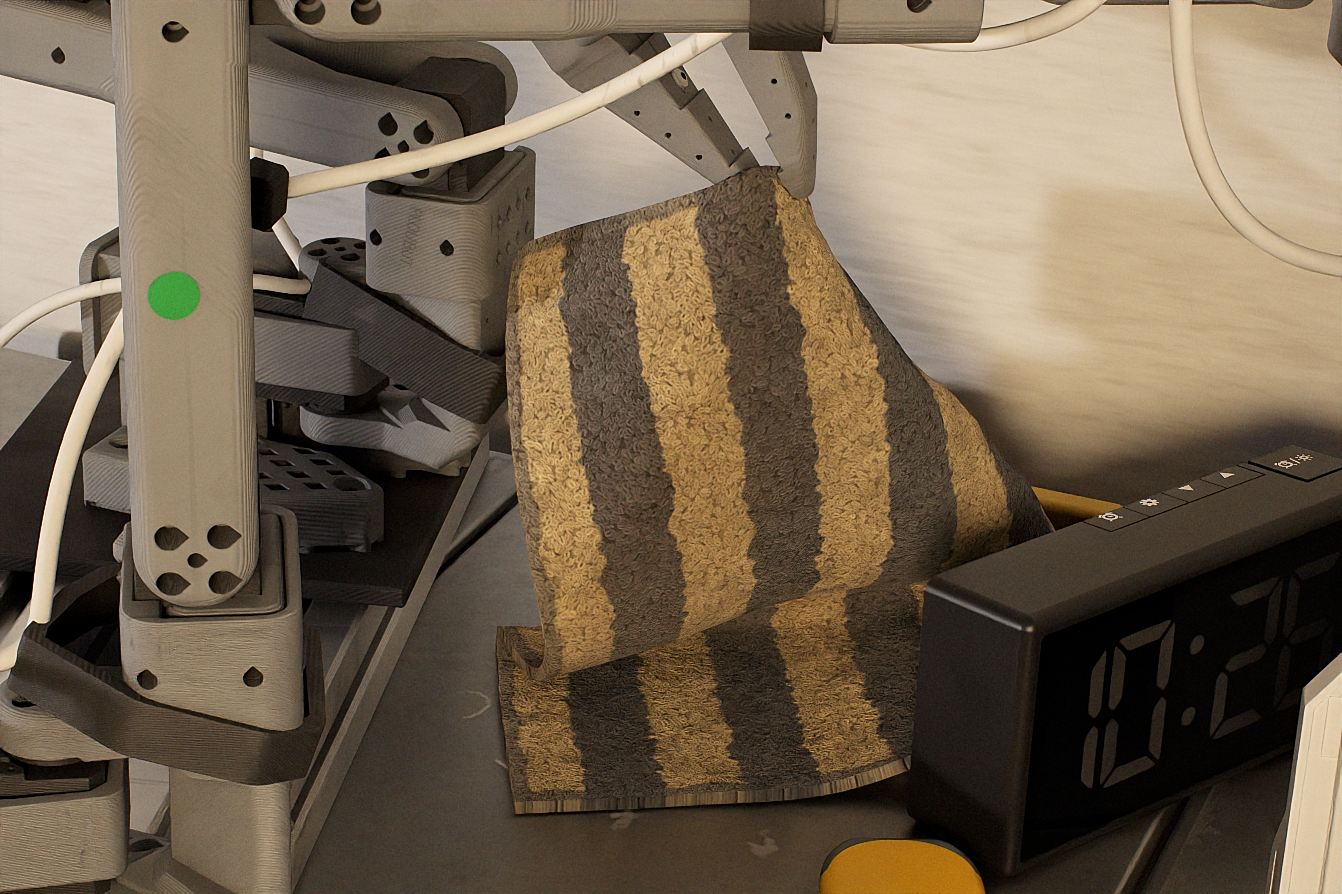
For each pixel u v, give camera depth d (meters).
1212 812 0.828
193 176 0.552
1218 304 0.979
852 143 1.008
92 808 0.616
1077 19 0.560
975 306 1.013
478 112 0.816
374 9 0.548
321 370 0.850
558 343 0.821
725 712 0.859
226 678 0.597
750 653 0.892
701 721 0.854
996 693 0.773
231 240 0.557
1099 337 1.000
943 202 1.003
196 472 0.572
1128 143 0.970
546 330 0.823
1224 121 0.955
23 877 0.619
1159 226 0.977
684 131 0.801
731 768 0.831
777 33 0.554
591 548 0.824
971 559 0.891
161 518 0.575
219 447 0.570
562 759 0.832
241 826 0.623
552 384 0.821
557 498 0.821
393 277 0.822
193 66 0.546
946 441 0.856
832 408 0.827
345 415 0.863
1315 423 0.982
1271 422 0.987
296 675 0.602
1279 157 0.953
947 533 0.873
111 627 0.866
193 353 0.561
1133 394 1.003
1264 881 0.797
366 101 0.798
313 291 0.846
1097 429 1.012
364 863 0.789
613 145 1.043
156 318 0.558
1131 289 0.989
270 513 0.637
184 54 0.544
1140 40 0.956
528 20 0.545
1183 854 0.808
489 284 0.822
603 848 0.800
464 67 0.831
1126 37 0.957
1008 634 0.764
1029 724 0.770
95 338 0.867
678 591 0.838
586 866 0.792
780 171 0.802
